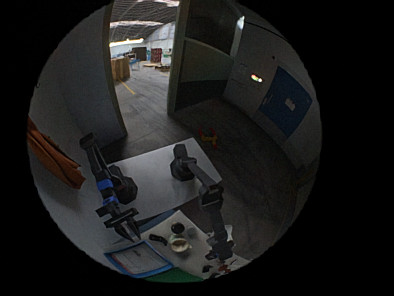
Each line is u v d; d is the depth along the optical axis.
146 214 0.453
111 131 1.562
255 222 0.819
